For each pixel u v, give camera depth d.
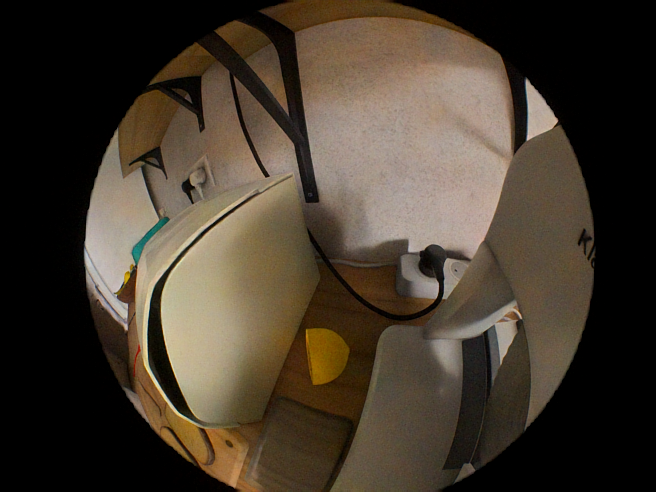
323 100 0.113
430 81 0.062
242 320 0.086
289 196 0.133
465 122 0.081
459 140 0.101
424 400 0.072
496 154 0.084
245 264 0.091
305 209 0.230
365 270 0.247
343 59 0.066
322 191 0.203
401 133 0.123
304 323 0.185
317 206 0.222
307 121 0.136
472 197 0.139
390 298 0.200
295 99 0.112
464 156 0.111
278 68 0.075
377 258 0.260
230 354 0.070
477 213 0.149
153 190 0.334
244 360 0.082
